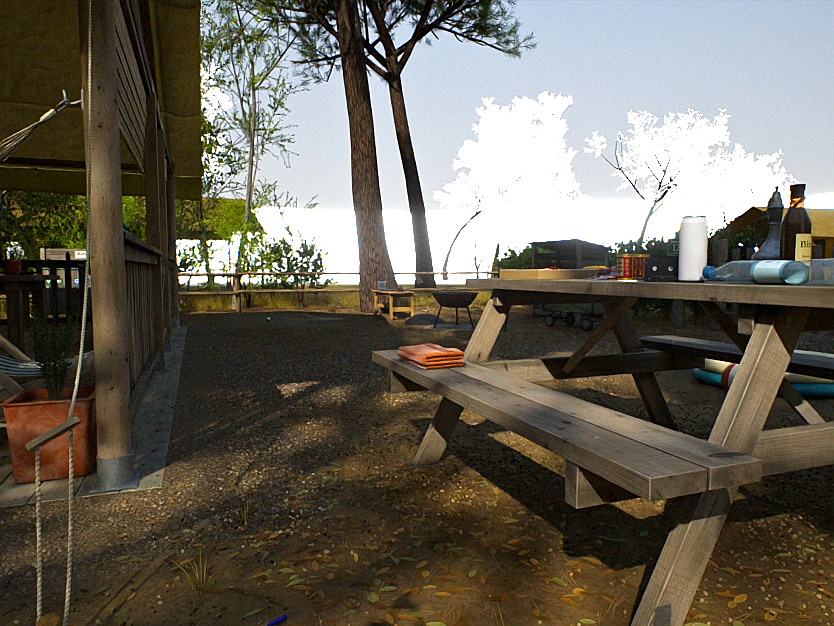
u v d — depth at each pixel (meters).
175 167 8.066
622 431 1.209
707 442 1.131
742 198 33.205
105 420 2.070
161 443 2.635
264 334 7.157
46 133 7.041
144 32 5.802
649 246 9.780
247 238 12.041
